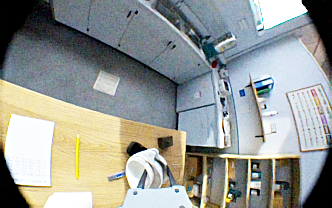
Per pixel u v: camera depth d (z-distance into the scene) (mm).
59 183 175
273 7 705
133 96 1424
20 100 144
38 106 184
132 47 1242
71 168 216
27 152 133
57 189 164
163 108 1776
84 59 1008
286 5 583
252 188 849
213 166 1523
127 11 763
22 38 445
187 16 1159
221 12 1030
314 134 533
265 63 1258
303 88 727
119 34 1032
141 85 1561
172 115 1893
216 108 1281
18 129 127
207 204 1214
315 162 438
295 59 839
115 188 289
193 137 1455
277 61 1085
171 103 1948
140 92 1522
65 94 814
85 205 175
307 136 599
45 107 200
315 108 573
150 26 941
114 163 318
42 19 587
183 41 1084
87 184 232
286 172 671
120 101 1272
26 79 516
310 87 649
